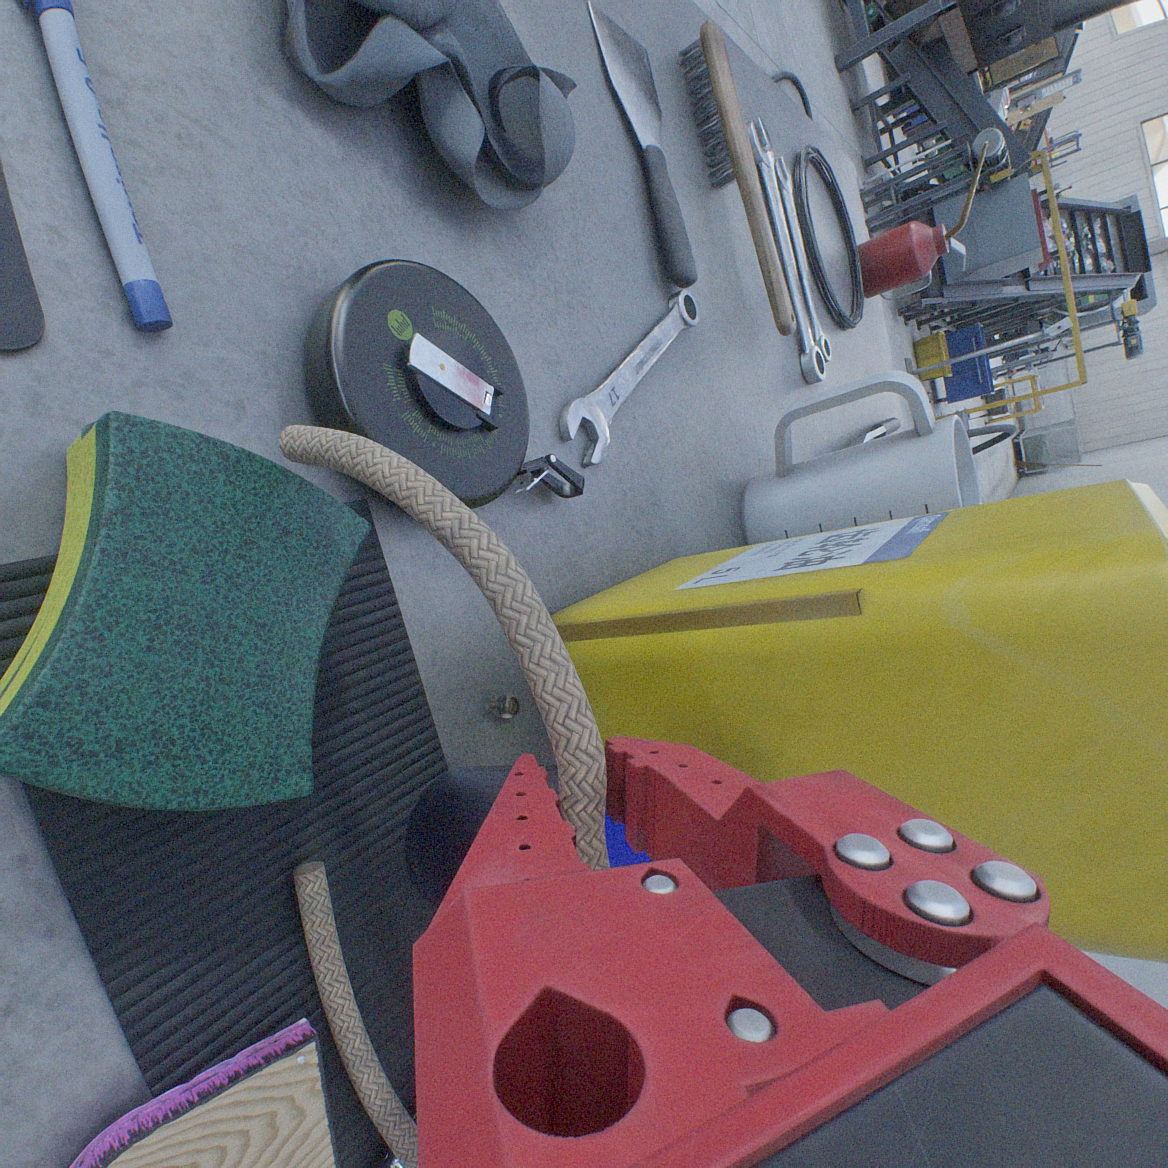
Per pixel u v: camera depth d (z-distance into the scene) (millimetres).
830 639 224
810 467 507
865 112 5716
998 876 66
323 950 209
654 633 272
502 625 128
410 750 255
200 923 191
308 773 167
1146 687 173
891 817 81
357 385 231
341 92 258
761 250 561
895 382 440
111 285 196
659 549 427
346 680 237
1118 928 191
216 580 155
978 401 9776
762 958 61
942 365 5549
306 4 247
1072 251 6629
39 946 164
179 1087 178
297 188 250
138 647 141
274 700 162
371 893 235
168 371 206
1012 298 6396
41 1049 161
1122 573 175
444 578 283
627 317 431
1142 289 9143
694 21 591
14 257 175
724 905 76
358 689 241
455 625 285
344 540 183
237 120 234
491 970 60
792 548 330
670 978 59
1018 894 64
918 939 61
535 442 342
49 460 179
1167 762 174
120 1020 172
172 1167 166
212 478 157
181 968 185
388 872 241
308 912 208
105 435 143
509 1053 54
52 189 186
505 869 88
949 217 5193
